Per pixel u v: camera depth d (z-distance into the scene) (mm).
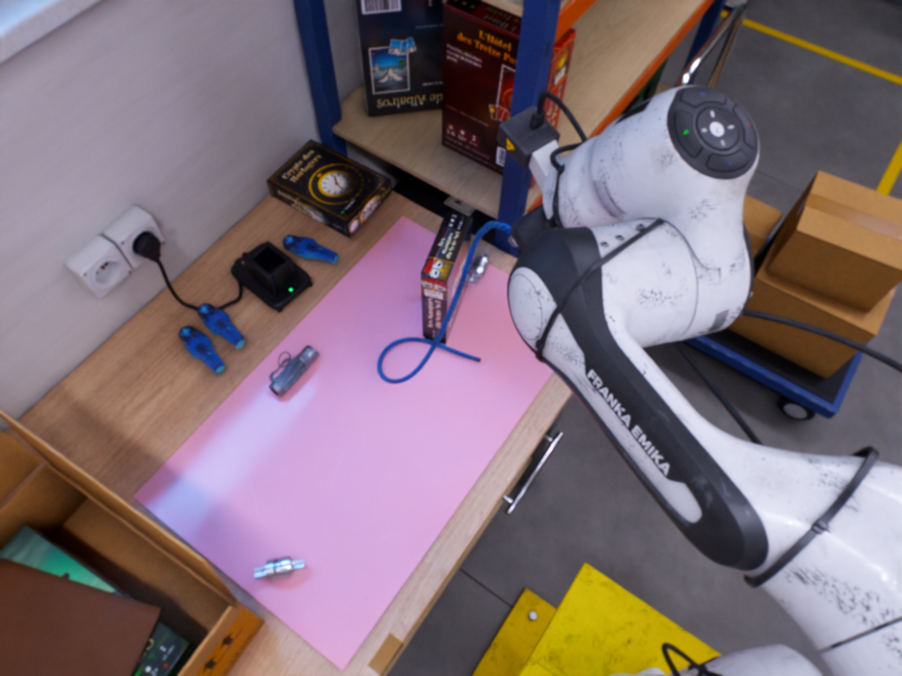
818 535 352
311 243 1174
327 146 1301
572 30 960
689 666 709
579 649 1020
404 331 1105
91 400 1044
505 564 1744
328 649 863
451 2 993
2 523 837
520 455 999
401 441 1007
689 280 458
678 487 393
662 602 1697
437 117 1265
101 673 752
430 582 907
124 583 902
